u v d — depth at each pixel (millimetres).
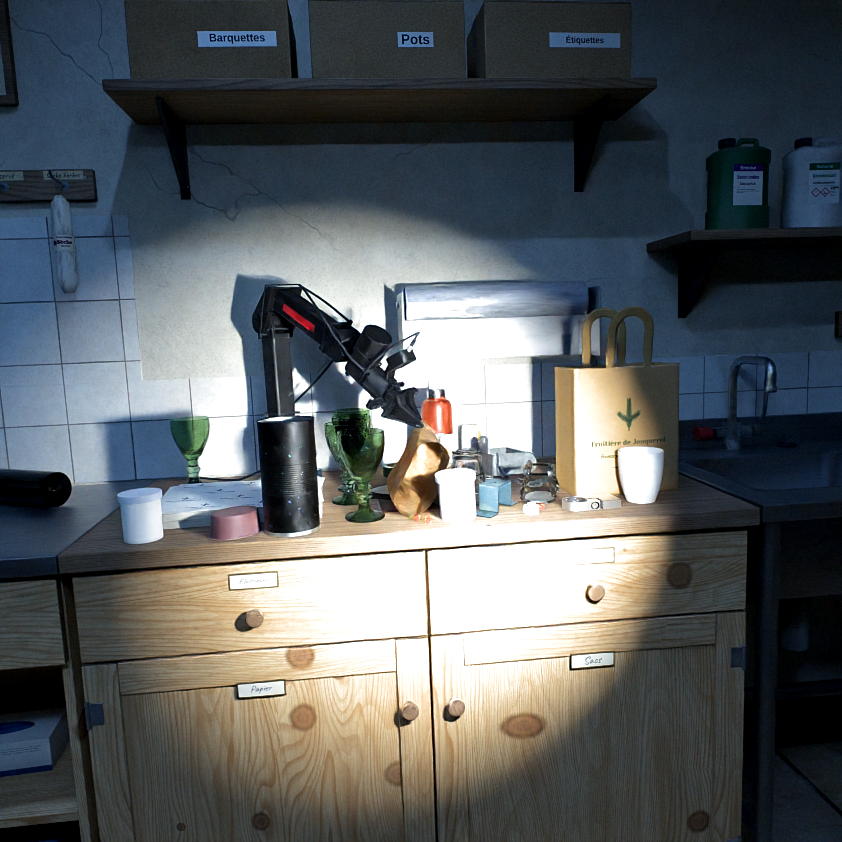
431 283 1784
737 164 1661
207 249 1716
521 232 1791
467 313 1700
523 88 1515
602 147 1785
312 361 1777
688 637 1324
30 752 1389
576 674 1317
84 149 1659
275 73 1465
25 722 1458
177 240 1706
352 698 1276
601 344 1850
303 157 1713
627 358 1863
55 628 1197
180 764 1258
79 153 1659
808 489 1404
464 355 1812
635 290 1842
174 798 1265
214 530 1215
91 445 1743
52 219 1607
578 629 1299
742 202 1675
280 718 1267
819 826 1721
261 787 1280
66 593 1220
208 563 1193
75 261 1636
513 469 1643
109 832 1253
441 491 1265
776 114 1822
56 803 1299
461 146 1749
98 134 1658
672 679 1339
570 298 1711
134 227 1692
